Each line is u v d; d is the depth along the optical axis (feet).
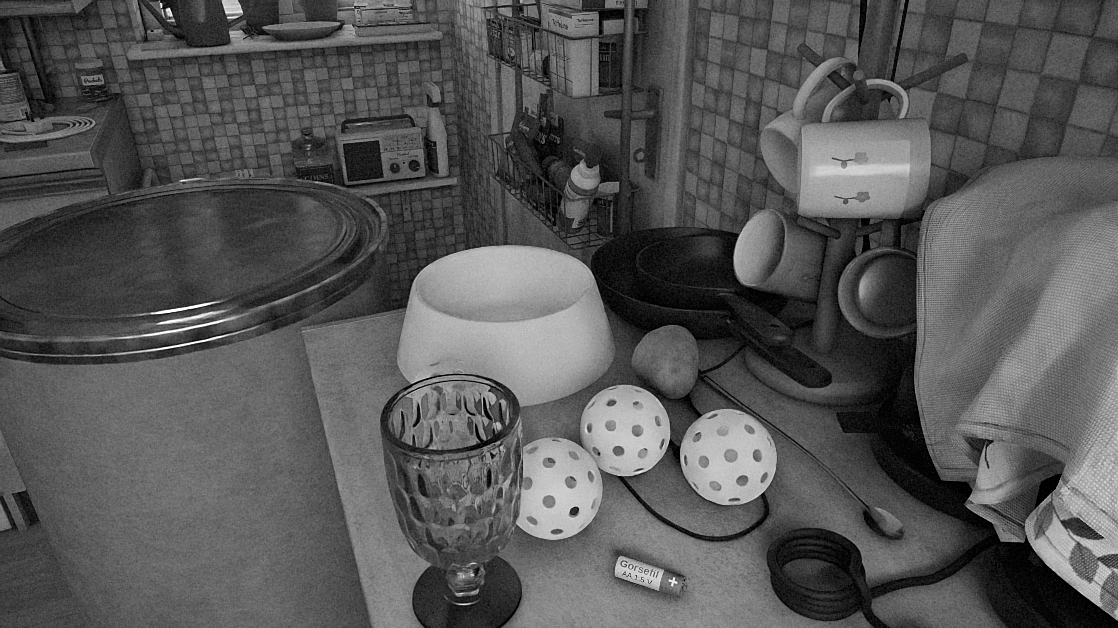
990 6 2.170
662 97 3.942
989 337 1.514
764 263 2.655
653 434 1.953
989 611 1.673
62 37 6.279
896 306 2.448
